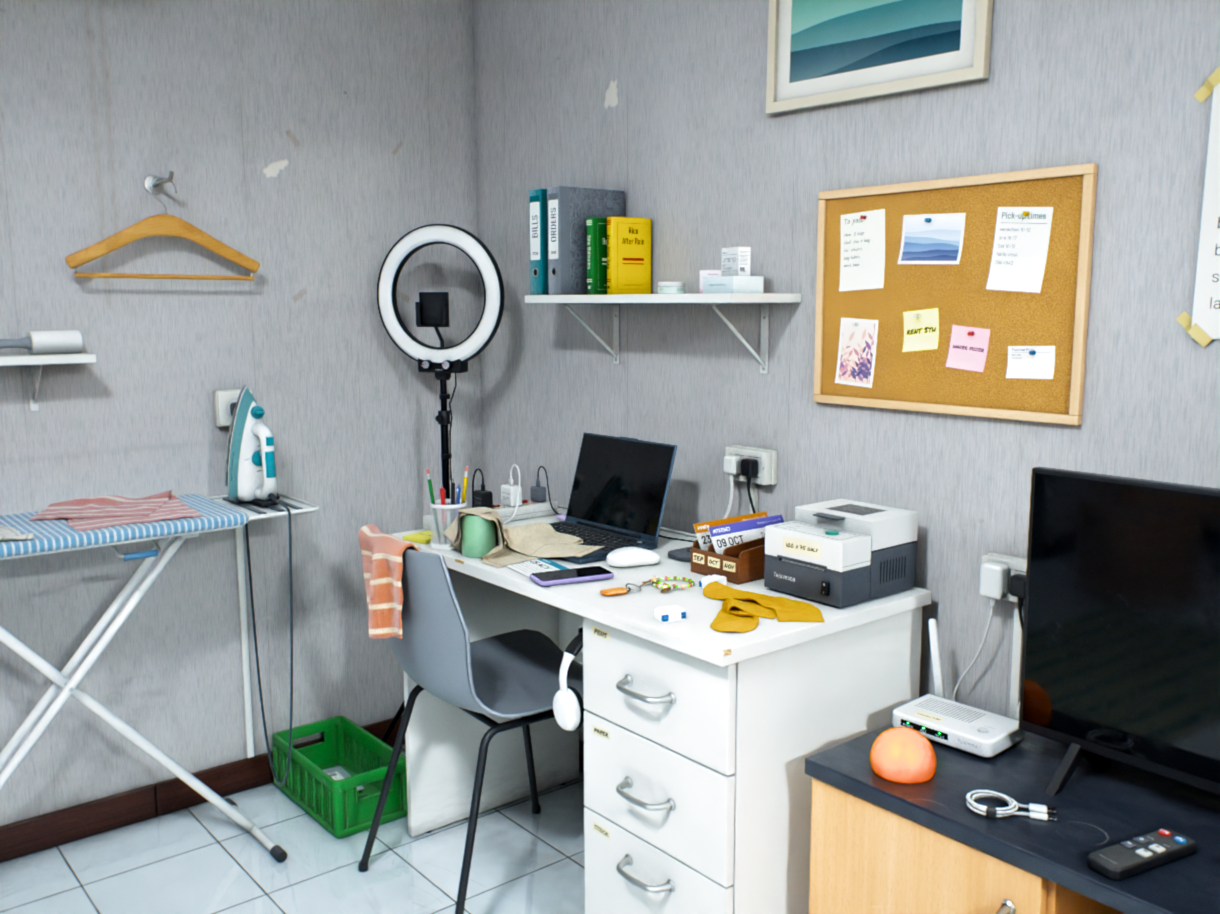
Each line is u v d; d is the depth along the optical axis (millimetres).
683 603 1920
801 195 2199
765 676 1745
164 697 2710
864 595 1913
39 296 2435
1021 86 1815
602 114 2658
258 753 2886
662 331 2562
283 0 2711
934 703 1890
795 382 2257
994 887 1503
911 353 2017
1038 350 1821
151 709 2693
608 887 1991
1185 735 1528
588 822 2021
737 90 2307
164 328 2613
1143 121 1668
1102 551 1595
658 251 2547
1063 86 1760
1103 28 1703
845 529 1953
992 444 1917
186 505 2458
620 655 1899
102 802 2629
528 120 2897
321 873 2447
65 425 2498
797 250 2220
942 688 1931
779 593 1985
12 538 2087
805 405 2242
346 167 2864
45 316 2447
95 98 2465
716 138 2368
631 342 2653
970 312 1914
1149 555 1543
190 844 2581
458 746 2655
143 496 2625
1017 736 1789
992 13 1840
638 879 1918
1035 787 1642
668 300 2227
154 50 2533
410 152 2977
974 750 1746
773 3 2183
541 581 2027
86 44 2442
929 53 1930
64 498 2513
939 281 1957
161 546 2442
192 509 2402
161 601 2680
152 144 2552
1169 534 1519
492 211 3070
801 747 1824
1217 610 1479
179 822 2690
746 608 1869
